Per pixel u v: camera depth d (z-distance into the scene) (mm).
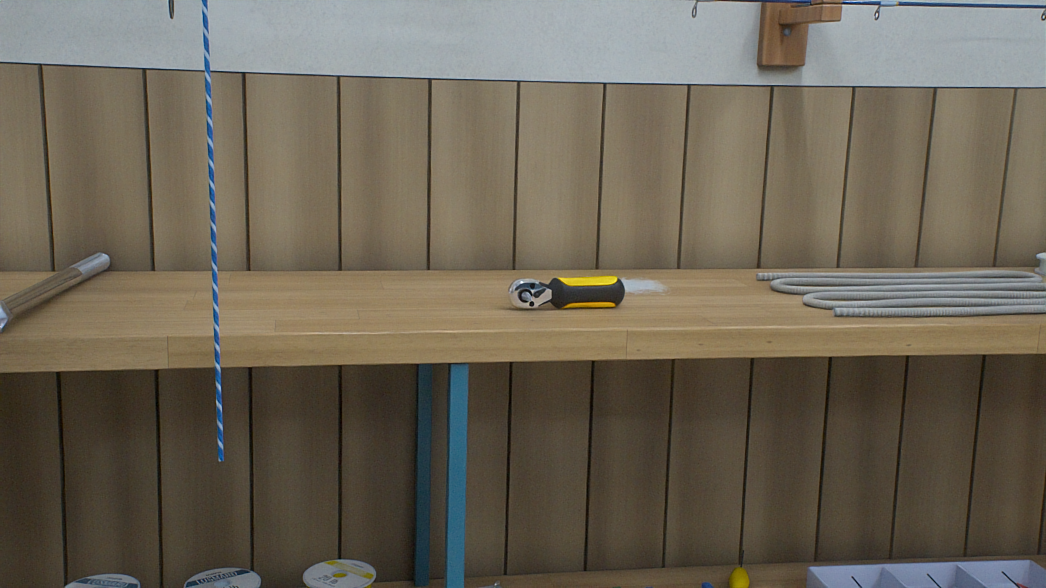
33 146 1172
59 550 1256
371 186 1238
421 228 1257
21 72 1158
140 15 1167
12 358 916
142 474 1256
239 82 1194
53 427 1230
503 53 1236
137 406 1240
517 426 1321
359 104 1219
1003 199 1372
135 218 1202
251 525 1291
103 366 929
